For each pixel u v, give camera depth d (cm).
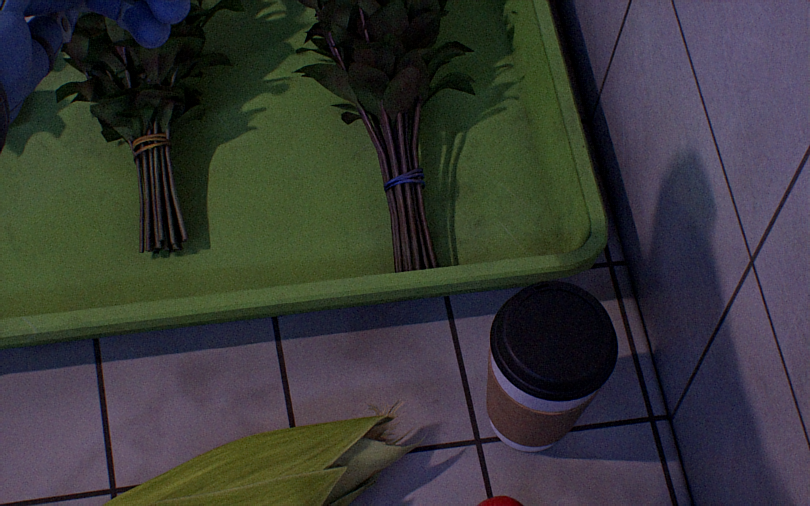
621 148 114.4
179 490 98.8
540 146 117.5
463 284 108.4
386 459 104.1
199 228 113.4
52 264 111.4
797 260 89.2
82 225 112.8
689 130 102.0
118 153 115.4
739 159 95.1
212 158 115.8
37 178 114.1
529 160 117.8
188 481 99.1
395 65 113.3
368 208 115.1
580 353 100.2
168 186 112.3
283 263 112.8
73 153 115.1
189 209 114.0
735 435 100.4
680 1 101.1
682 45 101.6
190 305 105.6
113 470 105.9
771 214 91.7
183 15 77.0
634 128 111.5
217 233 113.3
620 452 109.2
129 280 111.3
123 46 111.1
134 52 111.4
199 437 107.3
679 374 108.4
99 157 115.1
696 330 104.6
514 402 101.9
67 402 107.6
